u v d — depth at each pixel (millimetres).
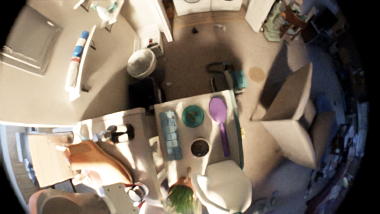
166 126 443
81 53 416
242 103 1158
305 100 398
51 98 268
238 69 1208
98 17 558
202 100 430
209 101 424
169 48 1406
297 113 408
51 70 254
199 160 403
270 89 1101
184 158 415
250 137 1093
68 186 1355
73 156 214
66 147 216
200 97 432
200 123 414
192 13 1438
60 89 329
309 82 393
